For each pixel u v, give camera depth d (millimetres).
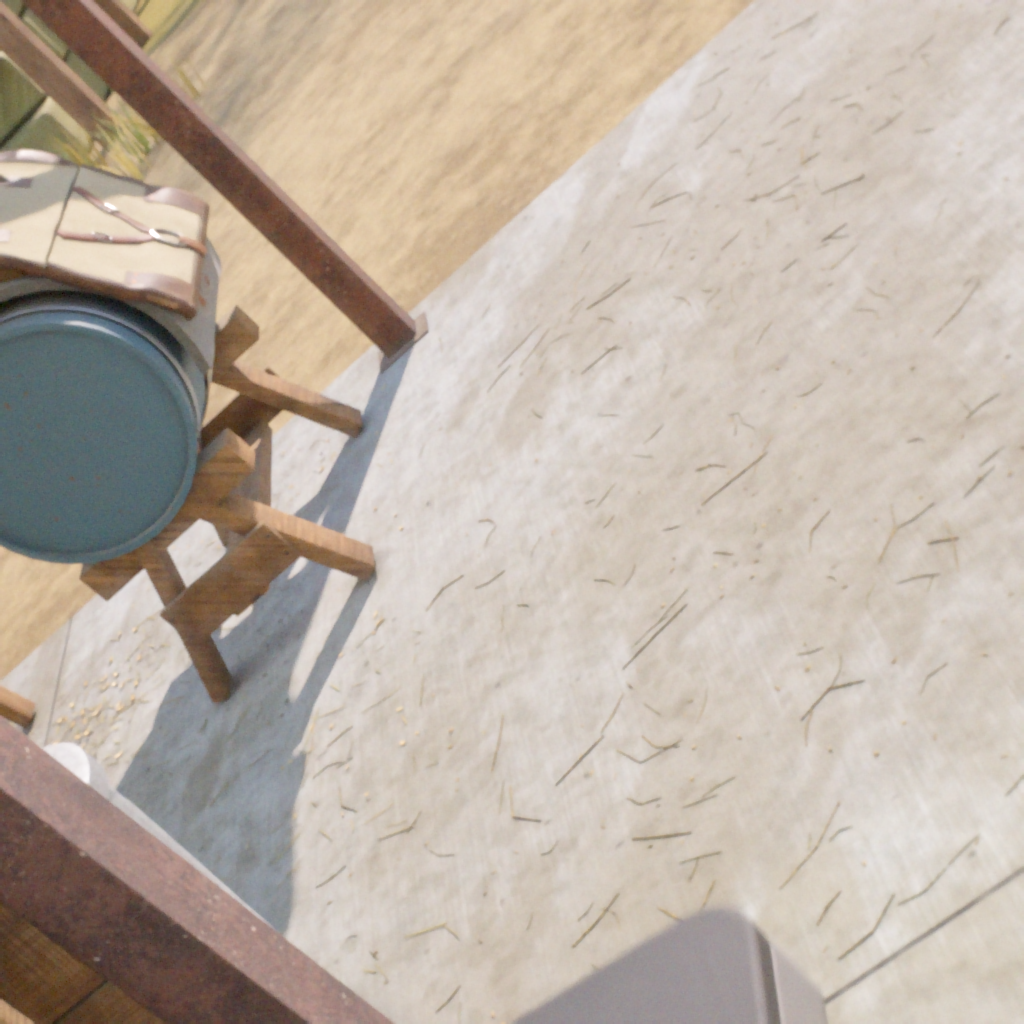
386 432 3889
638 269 3468
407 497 3562
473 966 2351
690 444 2854
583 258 3716
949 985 1750
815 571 2373
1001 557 2116
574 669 2659
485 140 4797
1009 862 1797
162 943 1726
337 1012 1836
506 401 3516
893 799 1979
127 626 4307
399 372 4081
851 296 2788
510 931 2342
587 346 3404
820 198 3093
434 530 3361
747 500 2616
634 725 2446
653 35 4344
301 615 3561
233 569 3386
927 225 2761
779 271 3024
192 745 3531
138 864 1730
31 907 1701
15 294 3206
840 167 3116
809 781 2103
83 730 4050
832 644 2243
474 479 3381
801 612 2336
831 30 3549
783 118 3436
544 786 2510
